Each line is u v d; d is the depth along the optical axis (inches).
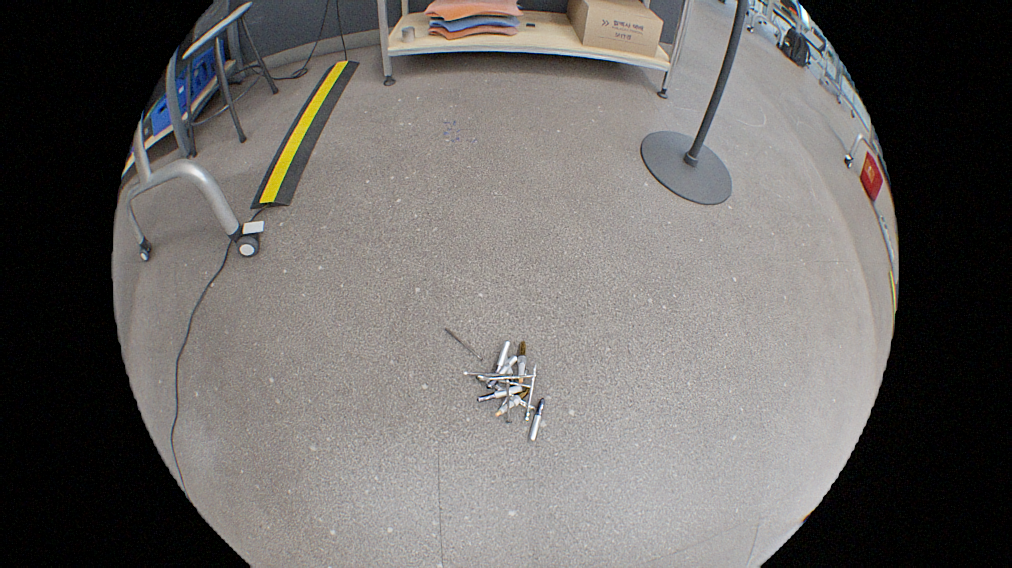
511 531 18.91
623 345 26.09
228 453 18.87
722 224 32.88
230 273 27.40
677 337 26.49
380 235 30.19
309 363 24.04
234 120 34.56
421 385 23.98
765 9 137.99
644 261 30.01
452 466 21.19
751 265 30.47
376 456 21.08
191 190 33.12
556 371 24.96
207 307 25.34
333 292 27.21
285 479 19.01
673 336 26.53
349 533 17.64
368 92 41.89
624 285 28.73
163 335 22.86
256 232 28.15
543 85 43.38
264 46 44.78
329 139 36.82
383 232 30.36
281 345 24.51
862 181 45.20
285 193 31.91
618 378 24.76
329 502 18.73
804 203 36.56
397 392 23.59
